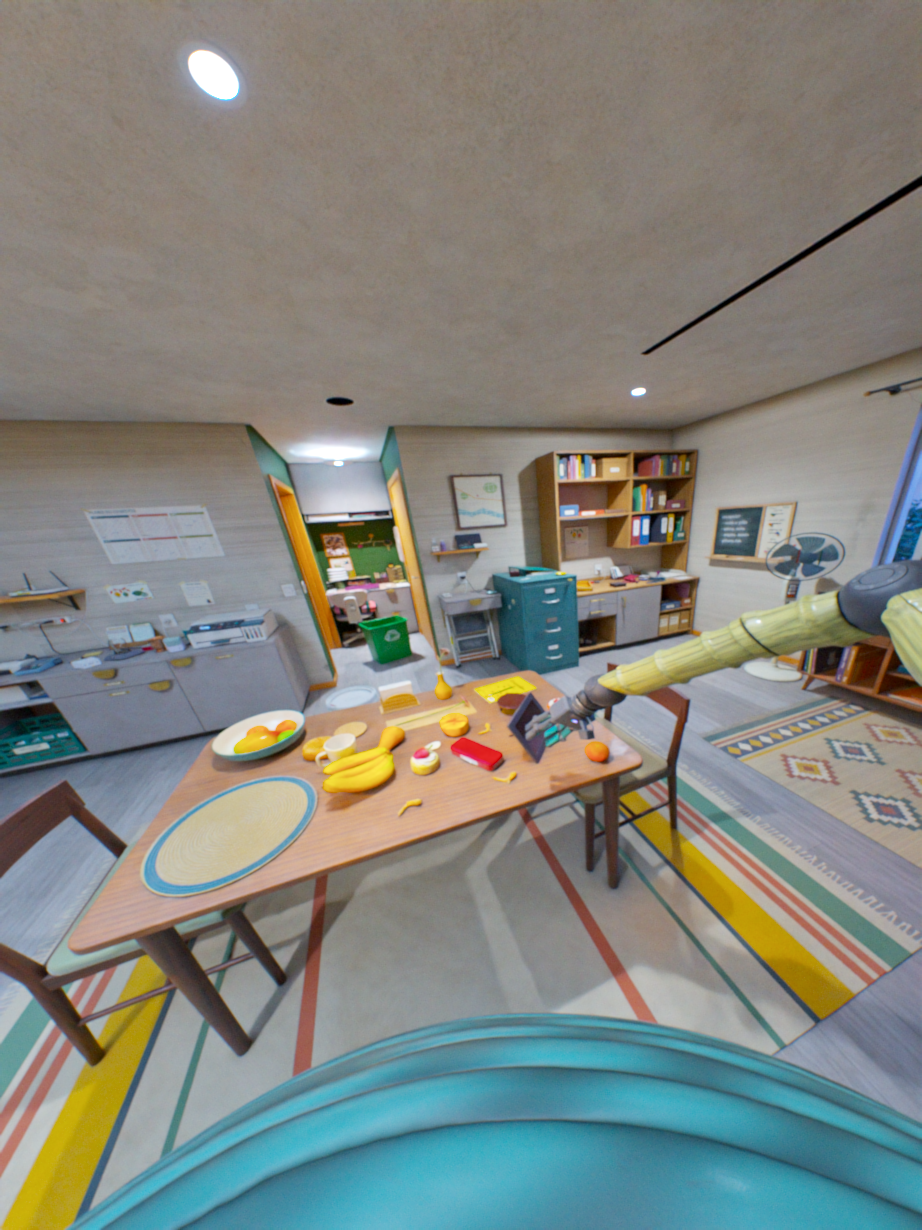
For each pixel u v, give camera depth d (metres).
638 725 2.090
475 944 1.056
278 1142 0.065
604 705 0.724
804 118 0.671
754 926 1.050
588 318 1.295
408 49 0.534
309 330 1.243
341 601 3.697
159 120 0.600
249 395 1.758
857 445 2.090
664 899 1.141
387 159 0.690
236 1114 0.077
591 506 3.160
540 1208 0.053
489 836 1.417
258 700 2.292
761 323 1.422
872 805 1.430
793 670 2.577
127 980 1.030
